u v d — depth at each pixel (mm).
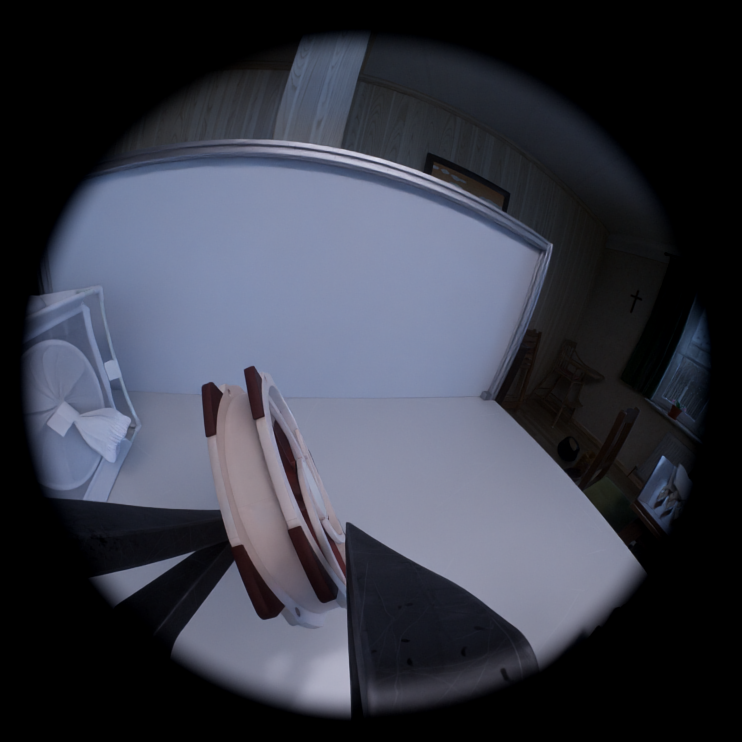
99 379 274
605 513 656
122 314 359
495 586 245
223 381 527
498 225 488
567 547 291
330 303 504
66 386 166
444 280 540
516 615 194
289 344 528
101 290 224
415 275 517
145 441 349
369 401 658
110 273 304
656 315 1191
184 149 229
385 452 495
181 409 462
